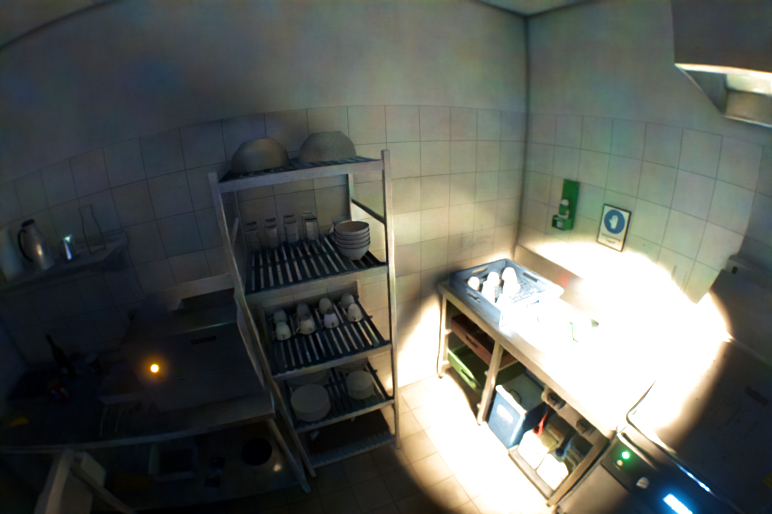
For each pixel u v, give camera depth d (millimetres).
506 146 1817
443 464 1617
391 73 1362
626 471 779
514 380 1713
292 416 1390
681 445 586
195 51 962
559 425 1534
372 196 1585
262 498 1372
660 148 1046
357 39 1227
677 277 1089
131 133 972
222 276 1210
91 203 981
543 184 1827
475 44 1459
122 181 1026
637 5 849
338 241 1175
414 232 1777
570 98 1445
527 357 1279
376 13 1201
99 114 864
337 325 1469
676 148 968
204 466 1349
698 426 540
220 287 1195
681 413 604
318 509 1345
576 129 1478
